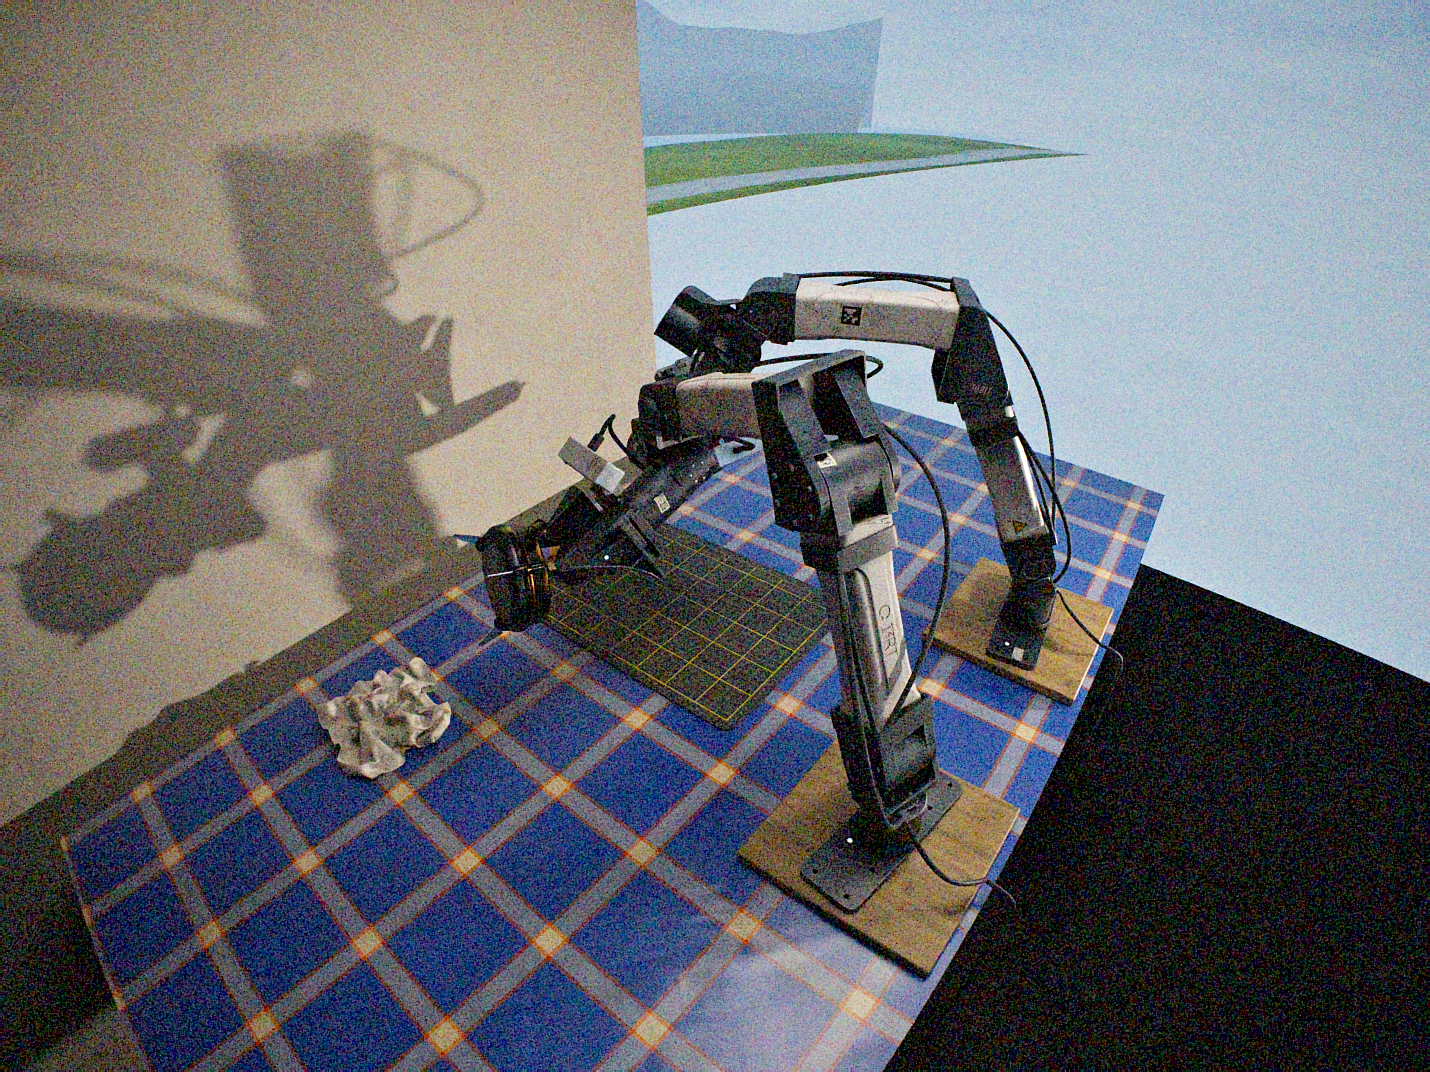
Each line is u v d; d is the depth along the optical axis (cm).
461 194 94.7
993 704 84.8
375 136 81.3
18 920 71.5
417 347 99.2
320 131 75.5
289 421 87.7
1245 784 151.4
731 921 63.6
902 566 108.9
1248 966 114.0
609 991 57.9
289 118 71.8
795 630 97.5
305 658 101.7
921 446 141.8
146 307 67.7
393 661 94.3
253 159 70.7
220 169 68.2
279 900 63.8
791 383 54.5
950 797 71.2
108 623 75.4
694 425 69.6
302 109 72.5
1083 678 85.4
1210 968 115.5
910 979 57.6
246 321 78.1
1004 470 80.8
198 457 79.2
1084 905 132.1
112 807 71.5
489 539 69.8
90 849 66.1
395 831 71.8
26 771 70.0
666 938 62.3
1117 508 121.0
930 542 114.0
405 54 79.2
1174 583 219.6
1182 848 139.7
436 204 92.4
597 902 65.5
